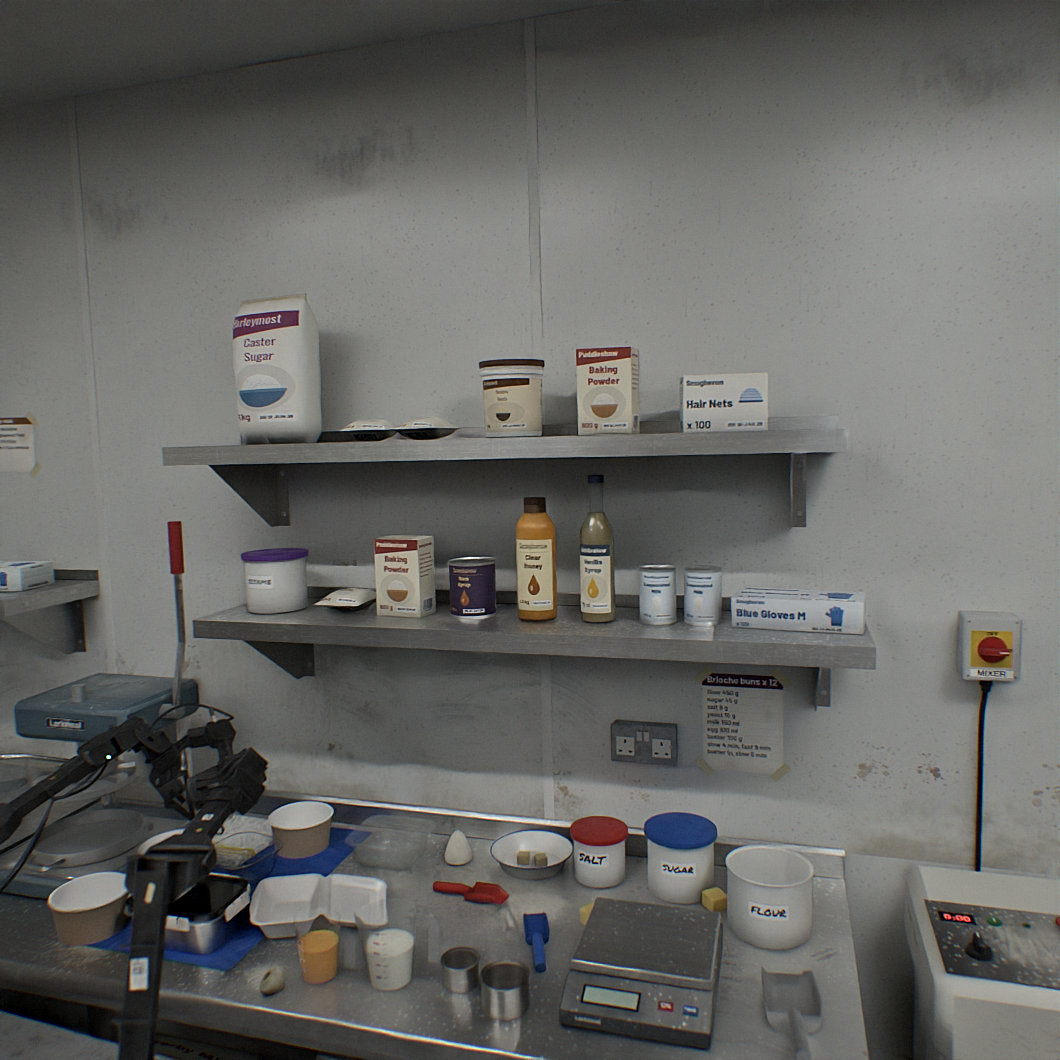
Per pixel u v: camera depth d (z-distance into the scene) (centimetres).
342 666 216.1
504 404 173.9
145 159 218.0
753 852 173.9
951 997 137.5
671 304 184.7
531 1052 134.8
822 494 179.8
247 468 204.0
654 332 186.3
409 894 183.0
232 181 211.6
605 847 182.4
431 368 201.6
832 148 172.8
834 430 149.7
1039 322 165.5
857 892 185.6
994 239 166.3
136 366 224.8
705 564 188.0
